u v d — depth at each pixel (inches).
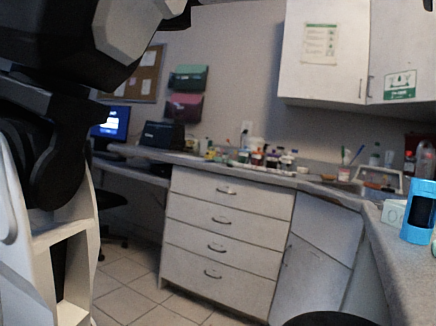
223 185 55.29
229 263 54.55
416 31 39.35
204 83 85.05
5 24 8.70
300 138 70.61
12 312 11.93
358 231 32.71
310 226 42.82
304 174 62.90
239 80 79.20
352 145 63.90
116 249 83.65
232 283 54.16
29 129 11.50
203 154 75.55
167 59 92.47
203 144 75.54
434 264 11.86
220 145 81.37
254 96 76.95
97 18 9.64
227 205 54.86
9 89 10.40
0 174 9.78
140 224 98.47
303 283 41.87
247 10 77.58
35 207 12.71
